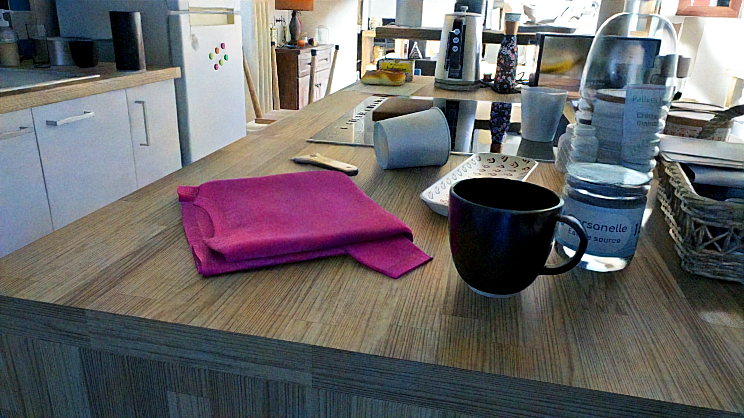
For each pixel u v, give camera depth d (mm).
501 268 446
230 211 632
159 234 580
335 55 3081
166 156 2090
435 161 845
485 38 1892
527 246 436
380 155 878
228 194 673
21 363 474
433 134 818
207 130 2345
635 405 362
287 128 1107
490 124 1208
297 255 525
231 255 496
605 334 429
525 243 434
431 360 389
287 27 4815
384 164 867
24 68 1858
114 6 2086
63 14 2142
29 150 1445
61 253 528
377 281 498
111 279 483
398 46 4874
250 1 3498
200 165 832
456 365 384
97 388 465
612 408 367
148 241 562
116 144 1792
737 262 507
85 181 1667
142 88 1897
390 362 392
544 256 453
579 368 386
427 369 387
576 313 458
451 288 491
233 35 2490
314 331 418
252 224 588
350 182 722
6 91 1402
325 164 835
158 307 442
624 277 525
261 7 3655
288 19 4807
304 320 432
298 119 1199
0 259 511
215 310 441
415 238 596
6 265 501
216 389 436
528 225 428
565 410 375
